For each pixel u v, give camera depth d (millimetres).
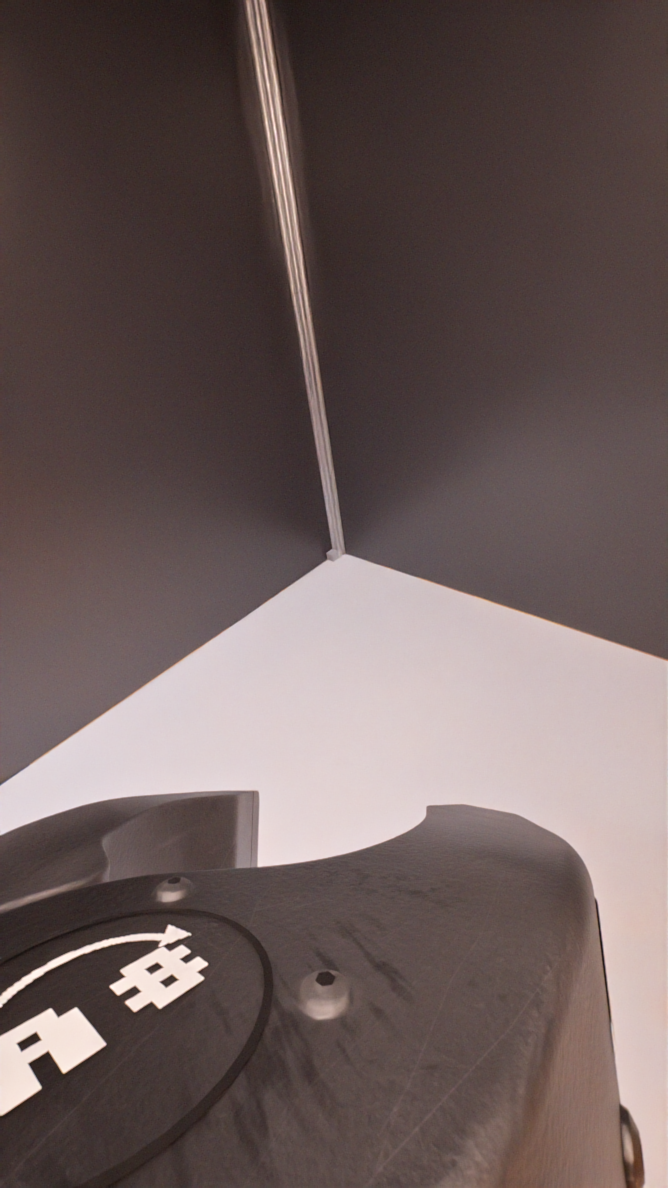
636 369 399
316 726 516
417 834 61
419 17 376
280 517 716
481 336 475
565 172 364
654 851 360
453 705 513
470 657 574
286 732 515
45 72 358
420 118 412
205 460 579
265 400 621
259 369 598
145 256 452
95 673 557
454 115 393
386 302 529
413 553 726
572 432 463
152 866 75
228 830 96
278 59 470
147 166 430
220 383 560
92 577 515
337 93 448
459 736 477
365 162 464
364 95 433
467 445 555
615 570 509
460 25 361
